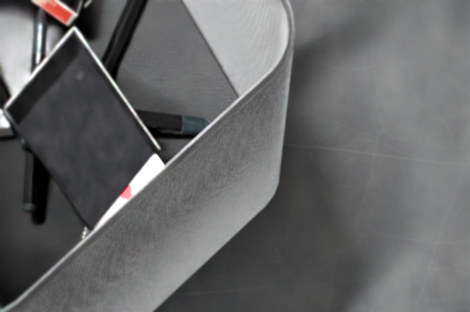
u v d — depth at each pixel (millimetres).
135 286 583
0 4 713
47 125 657
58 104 659
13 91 698
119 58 709
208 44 712
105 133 669
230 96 705
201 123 687
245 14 574
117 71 706
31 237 676
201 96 704
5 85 671
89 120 666
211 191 552
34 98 654
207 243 642
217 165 522
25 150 658
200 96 704
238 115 484
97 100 668
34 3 714
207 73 708
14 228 677
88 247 463
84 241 463
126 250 512
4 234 676
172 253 591
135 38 713
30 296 457
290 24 493
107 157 669
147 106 701
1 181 684
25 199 661
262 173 612
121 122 673
